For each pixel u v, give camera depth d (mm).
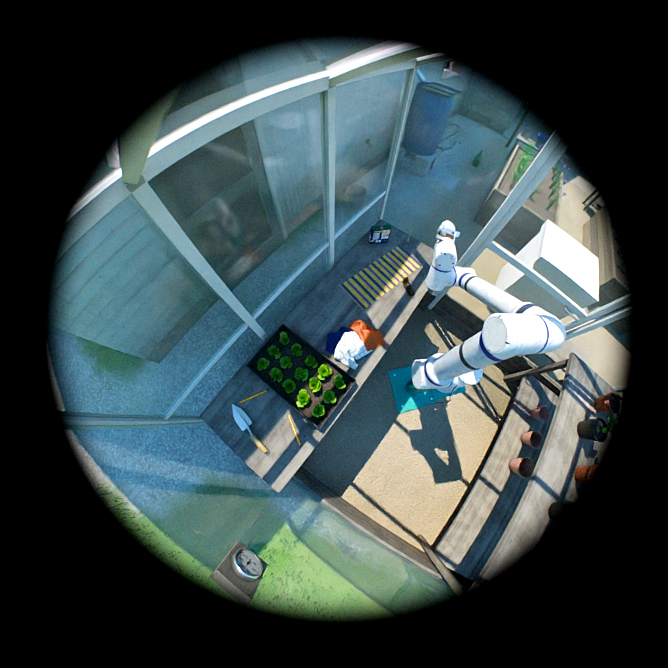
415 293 1322
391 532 1443
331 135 660
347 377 1126
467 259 1384
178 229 460
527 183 802
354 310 1269
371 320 1249
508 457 1407
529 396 1579
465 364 732
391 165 1197
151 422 750
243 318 937
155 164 327
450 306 1930
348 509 1402
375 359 1168
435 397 1266
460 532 1220
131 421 647
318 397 1083
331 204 955
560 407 1072
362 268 1377
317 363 1124
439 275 992
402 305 1289
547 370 1425
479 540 1189
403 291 1324
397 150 1108
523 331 491
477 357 658
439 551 1174
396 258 1413
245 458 970
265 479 939
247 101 390
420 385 1058
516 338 490
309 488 1338
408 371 1934
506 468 1377
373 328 1232
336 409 1072
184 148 352
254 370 1125
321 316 1250
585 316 1060
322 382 1111
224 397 1072
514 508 1262
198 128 346
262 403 1070
